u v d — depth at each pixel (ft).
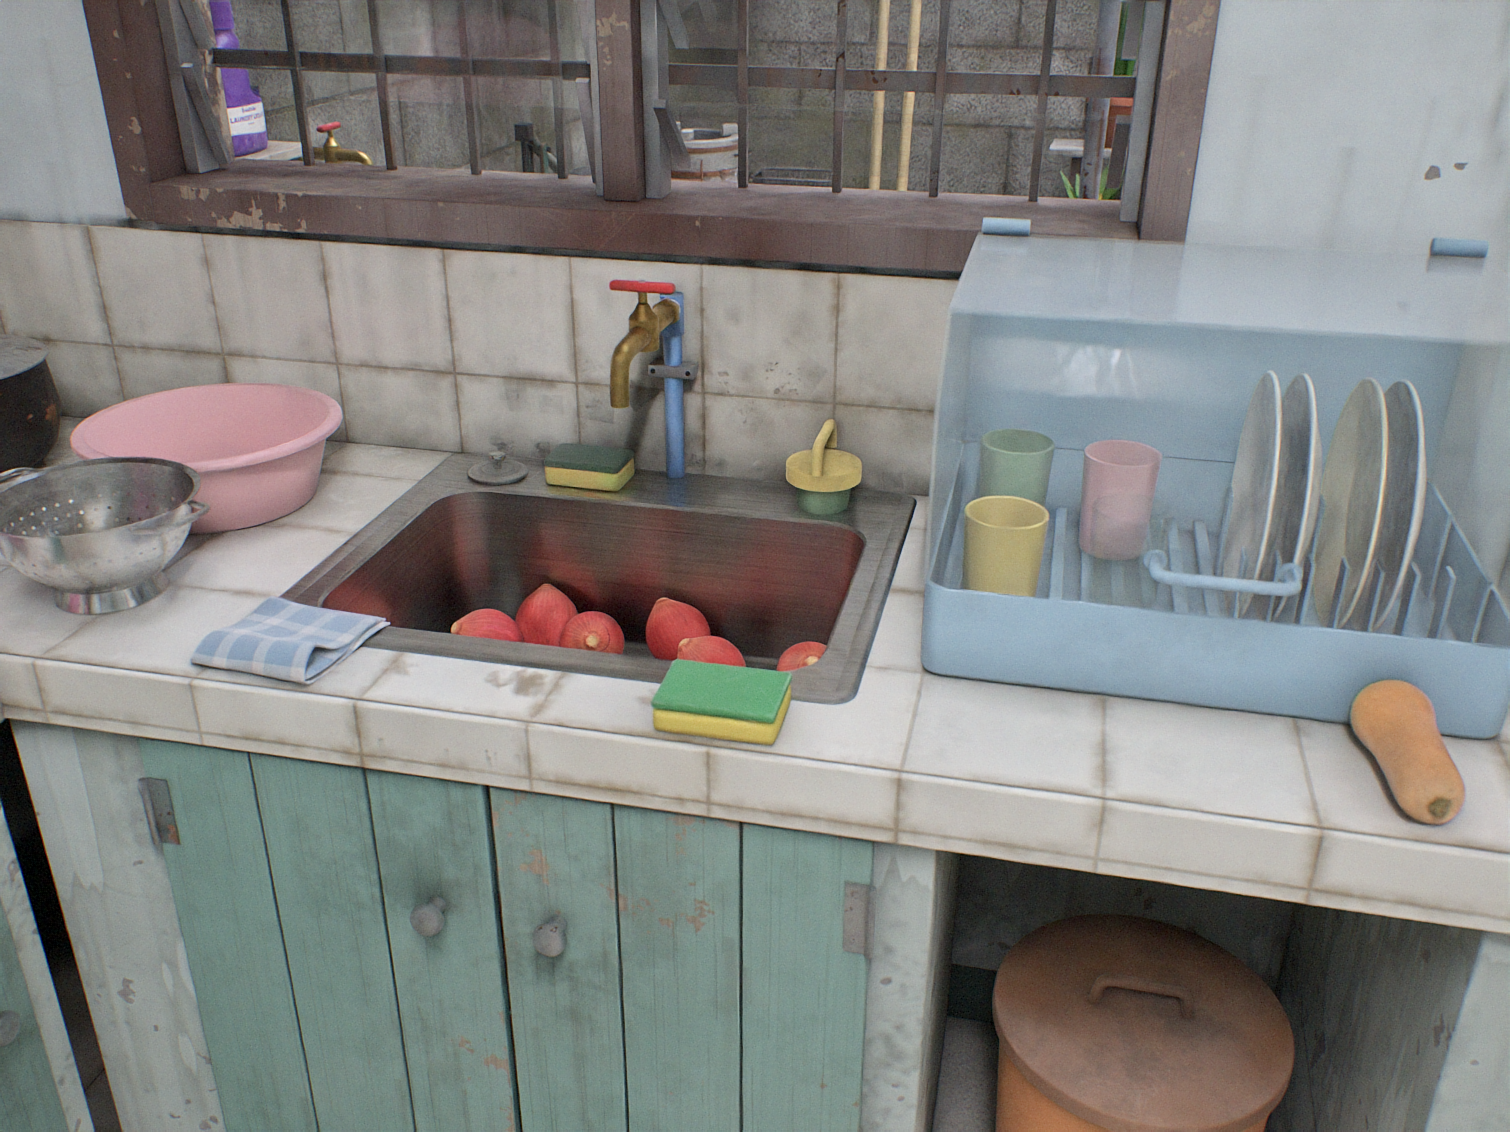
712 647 4.573
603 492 4.937
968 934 5.792
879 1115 3.965
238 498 4.546
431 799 3.749
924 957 3.676
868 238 4.543
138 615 4.073
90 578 3.938
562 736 3.515
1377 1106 3.984
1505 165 4.097
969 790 3.305
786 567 4.807
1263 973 5.537
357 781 3.782
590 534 4.934
